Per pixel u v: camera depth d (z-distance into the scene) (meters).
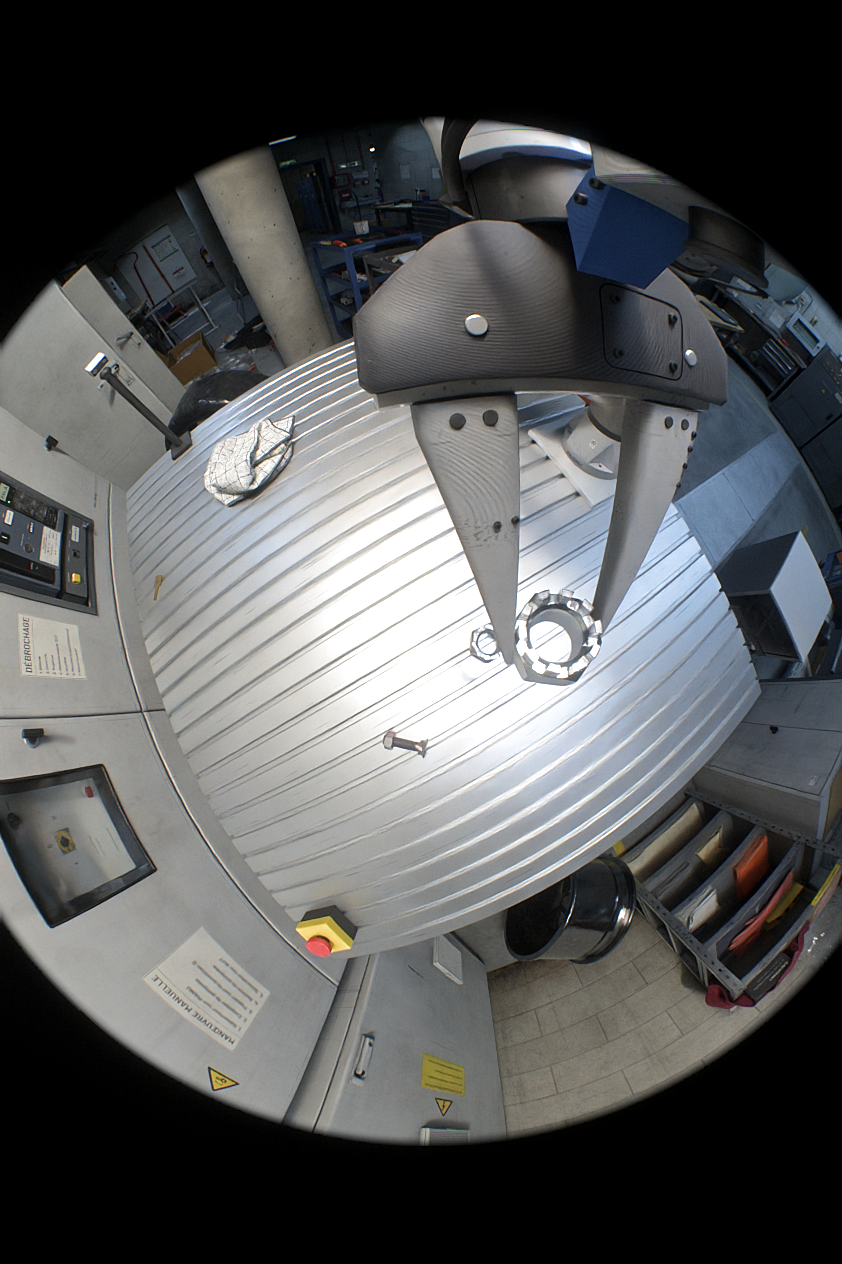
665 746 0.395
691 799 1.058
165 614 0.456
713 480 1.350
